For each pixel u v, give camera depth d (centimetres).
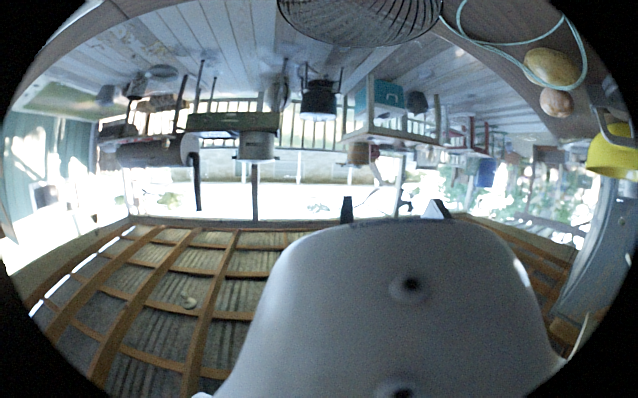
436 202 5.9
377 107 150.0
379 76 137.9
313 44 93.5
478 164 265.4
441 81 121.1
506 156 320.5
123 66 64.6
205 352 56.5
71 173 128.6
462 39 10.0
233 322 89.9
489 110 149.5
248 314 97.6
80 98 69.8
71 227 122.7
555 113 10.0
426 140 159.3
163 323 67.5
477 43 9.5
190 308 77.8
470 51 11.7
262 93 188.5
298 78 155.1
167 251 161.0
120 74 73.6
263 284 139.6
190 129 112.2
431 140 160.6
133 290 85.7
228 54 98.4
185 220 200.2
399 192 252.2
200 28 57.4
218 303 106.3
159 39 53.5
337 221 243.5
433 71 107.5
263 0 43.2
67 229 111.9
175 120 127.9
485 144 200.8
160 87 130.1
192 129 112.6
